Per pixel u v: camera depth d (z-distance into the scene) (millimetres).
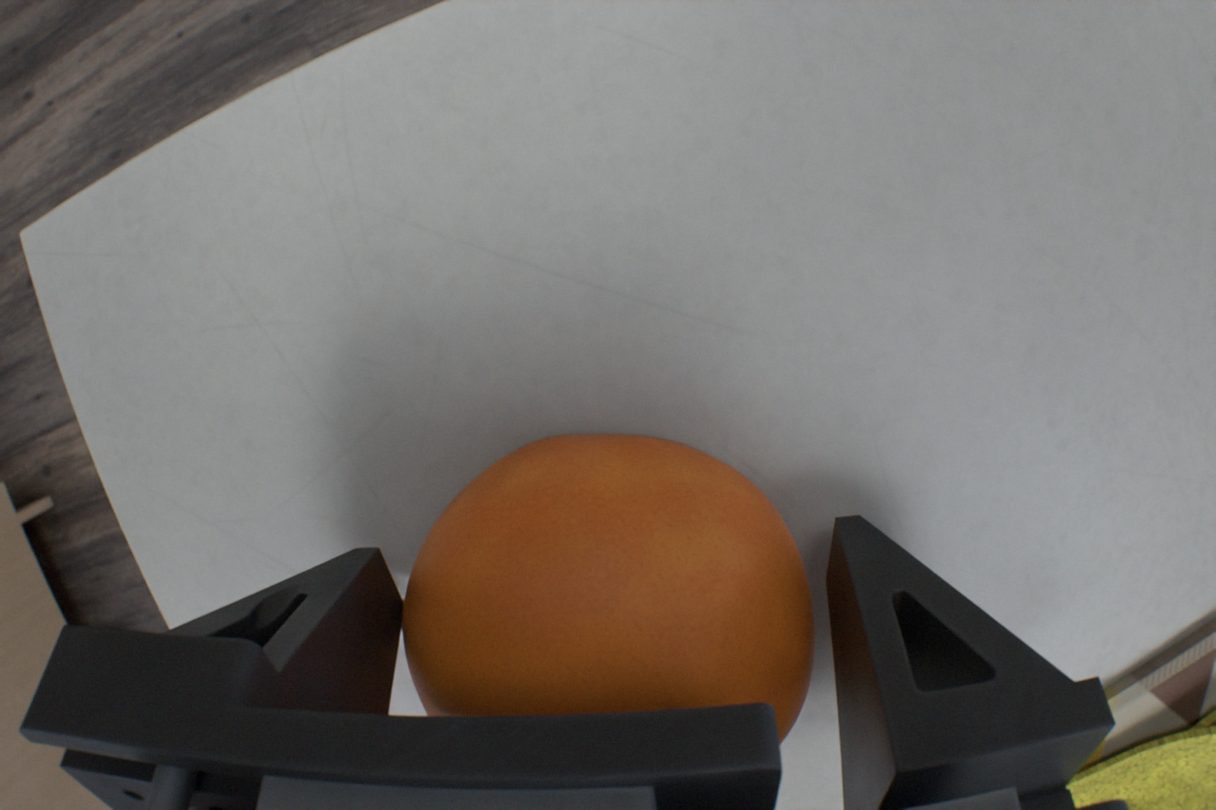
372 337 137
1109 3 117
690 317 133
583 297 133
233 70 1020
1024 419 133
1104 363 130
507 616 115
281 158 132
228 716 77
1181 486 133
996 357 131
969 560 138
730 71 125
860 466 136
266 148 131
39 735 75
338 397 139
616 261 132
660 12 124
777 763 69
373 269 134
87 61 1025
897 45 122
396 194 132
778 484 137
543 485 122
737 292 132
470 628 117
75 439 1142
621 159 129
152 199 134
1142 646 140
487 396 137
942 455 135
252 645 85
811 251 130
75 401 143
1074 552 137
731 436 136
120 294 138
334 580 117
